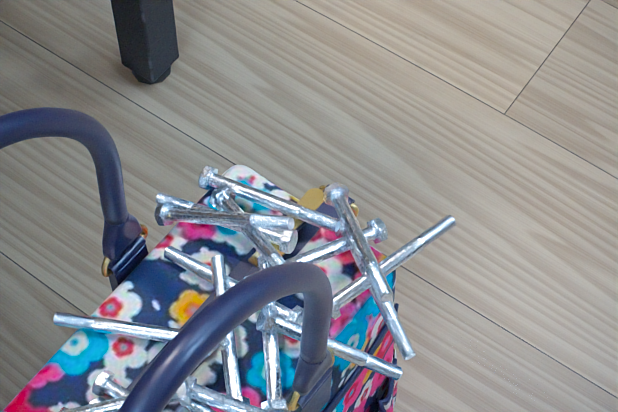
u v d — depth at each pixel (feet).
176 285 2.007
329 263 2.037
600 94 3.414
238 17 3.554
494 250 3.108
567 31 3.551
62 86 3.396
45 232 3.115
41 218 3.140
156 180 3.215
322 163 3.255
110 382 1.861
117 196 1.847
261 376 1.915
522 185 3.226
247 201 2.105
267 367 1.872
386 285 1.864
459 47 3.502
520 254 3.102
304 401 1.883
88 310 2.987
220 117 3.339
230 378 1.864
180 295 1.997
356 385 2.139
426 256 3.095
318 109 3.360
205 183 2.079
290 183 3.217
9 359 2.903
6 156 3.253
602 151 3.297
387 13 3.573
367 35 3.521
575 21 3.575
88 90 3.388
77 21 3.539
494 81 3.431
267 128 3.319
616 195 3.213
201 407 1.824
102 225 3.131
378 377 2.287
